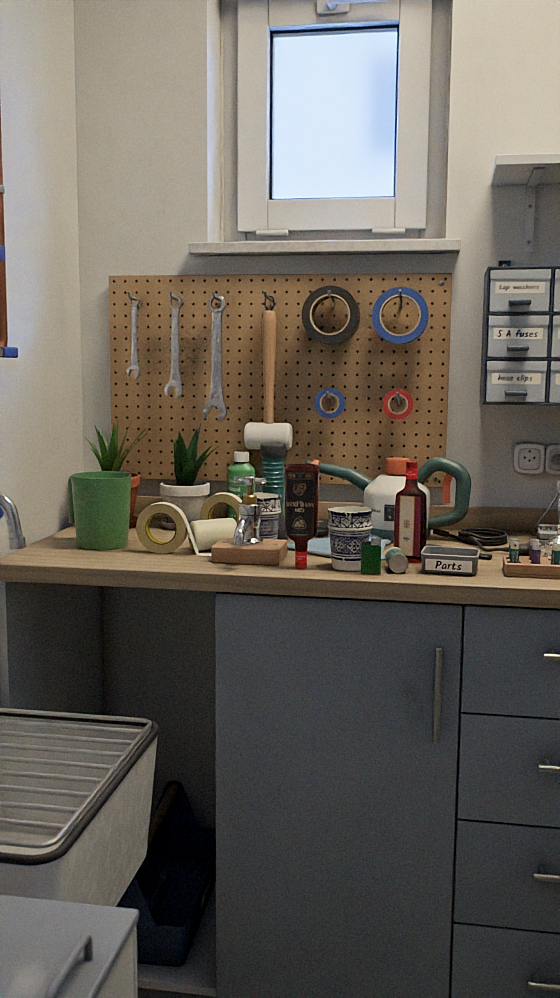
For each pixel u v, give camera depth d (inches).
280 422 79.53
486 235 75.53
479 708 60.51
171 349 78.41
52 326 76.38
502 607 59.42
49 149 74.75
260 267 78.90
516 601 58.69
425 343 76.63
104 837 52.78
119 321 80.68
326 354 78.10
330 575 61.39
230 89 81.94
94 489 68.02
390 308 76.72
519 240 75.16
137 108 78.82
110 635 85.37
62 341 78.47
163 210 79.62
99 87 79.11
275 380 79.11
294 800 63.51
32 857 45.50
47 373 75.70
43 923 40.86
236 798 64.20
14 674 67.56
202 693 84.64
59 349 77.91
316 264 78.09
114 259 80.90
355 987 64.63
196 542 67.91
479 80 74.03
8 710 63.75
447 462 72.46
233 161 82.73
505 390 70.96
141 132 79.03
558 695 59.55
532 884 61.52
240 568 63.26
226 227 83.62
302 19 79.39
